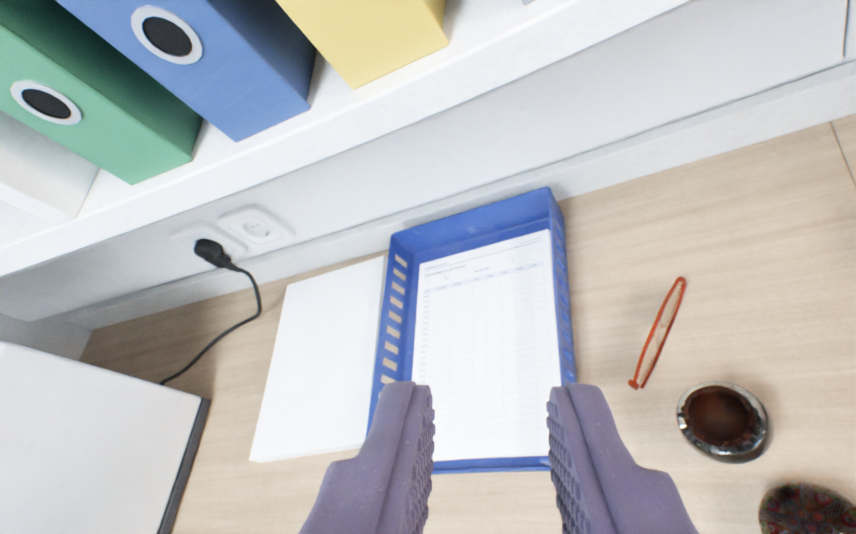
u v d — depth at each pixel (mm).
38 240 367
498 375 668
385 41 227
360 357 784
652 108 574
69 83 261
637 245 664
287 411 810
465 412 669
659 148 661
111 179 345
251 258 988
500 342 689
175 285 1067
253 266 971
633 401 583
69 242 367
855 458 481
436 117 596
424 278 810
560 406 114
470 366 695
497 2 222
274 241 820
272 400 837
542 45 214
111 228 349
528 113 585
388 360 783
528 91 559
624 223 687
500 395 655
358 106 245
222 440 885
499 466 620
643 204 686
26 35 251
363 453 100
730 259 602
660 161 680
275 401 833
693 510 516
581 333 647
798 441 502
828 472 484
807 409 510
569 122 593
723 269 600
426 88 234
